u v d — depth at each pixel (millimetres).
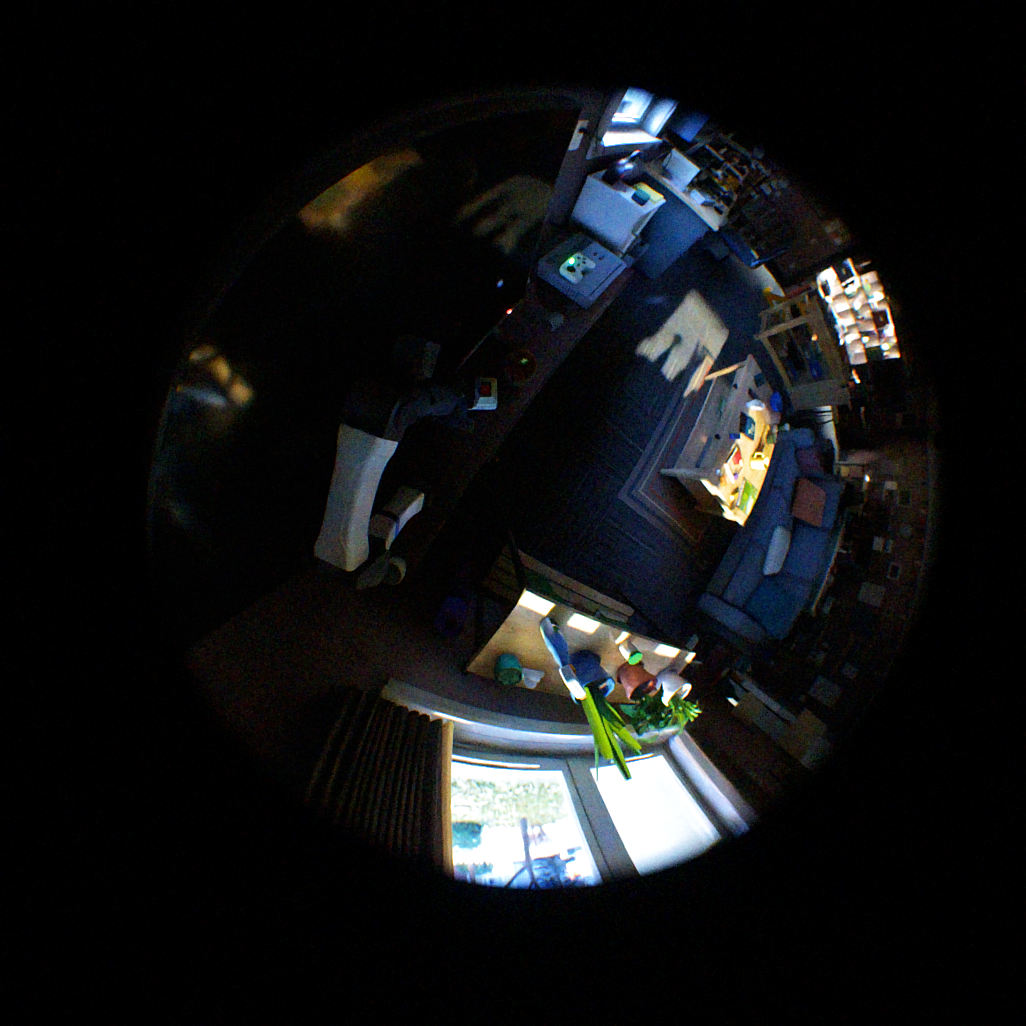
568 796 324
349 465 213
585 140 259
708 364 1554
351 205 72
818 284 1313
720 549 1767
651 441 1459
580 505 1377
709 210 629
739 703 888
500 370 669
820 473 1340
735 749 549
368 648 461
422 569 1038
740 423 1078
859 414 2115
